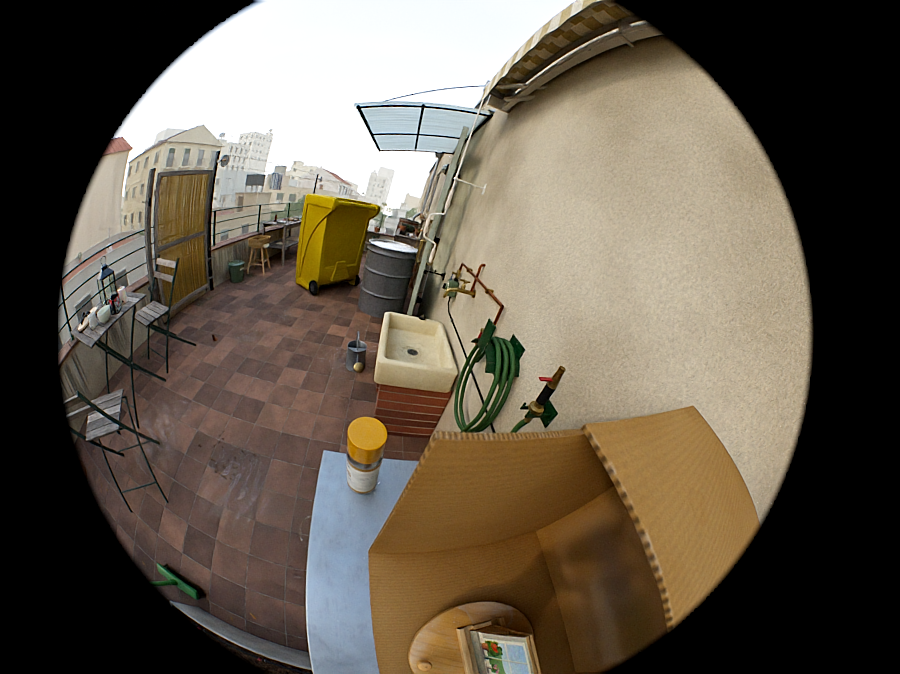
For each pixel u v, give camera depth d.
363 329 2.416
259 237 2.755
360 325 2.467
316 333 2.091
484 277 1.126
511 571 0.291
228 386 1.194
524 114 0.832
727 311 0.144
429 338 1.578
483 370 0.963
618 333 0.381
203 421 0.885
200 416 0.895
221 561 0.328
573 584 0.209
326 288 3.028
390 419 1.319
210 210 1.531
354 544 0.295
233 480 0.732
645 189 0.291
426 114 1.473
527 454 0.092
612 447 0.082
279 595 0.353
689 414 0.143
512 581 0.268
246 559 0.426
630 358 0.343
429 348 1.468
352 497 0.383
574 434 0.092
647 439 0.092
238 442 0.928
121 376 0.544
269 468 0.906
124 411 0.431
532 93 0.731
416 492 0.101
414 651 0.101
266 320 1.981
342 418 1.400
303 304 2.474
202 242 1.563
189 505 0.445
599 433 0.090
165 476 0.447
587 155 0.457
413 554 0.306
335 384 1.636
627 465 0.072
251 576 0.363
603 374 0.403
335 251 2.671
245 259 2.746
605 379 0.395
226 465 0.774
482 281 1.143
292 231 4.204
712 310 0.174
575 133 0.489
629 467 0.071
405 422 1.350
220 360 1.331
